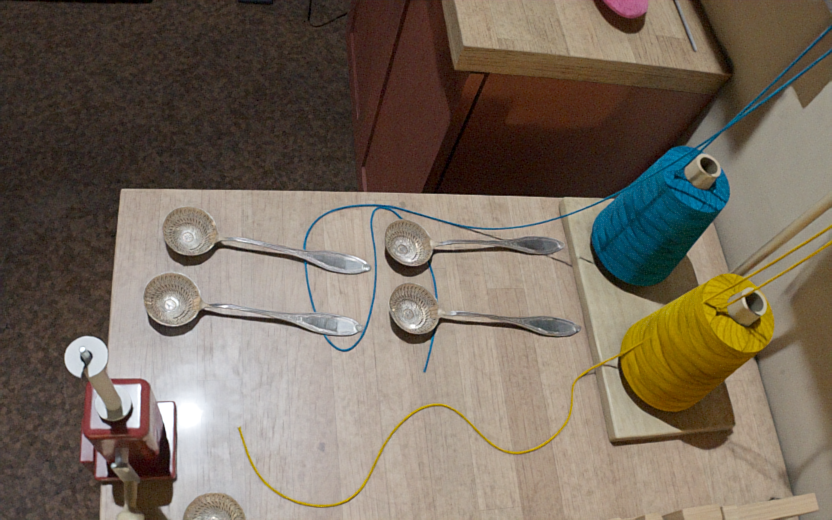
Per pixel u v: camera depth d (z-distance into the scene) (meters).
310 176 1.649
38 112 1.572
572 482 0.675
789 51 0.726
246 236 0.719
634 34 0.811
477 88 0.808
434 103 0.958
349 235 0.745
